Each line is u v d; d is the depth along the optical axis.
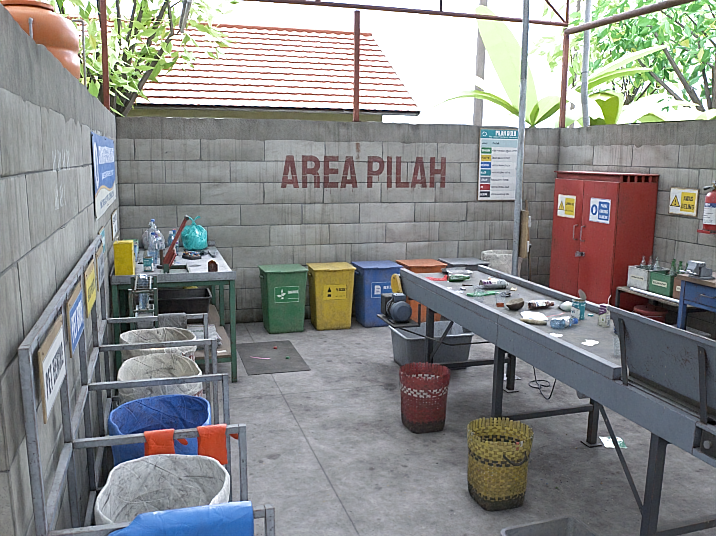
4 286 1.485
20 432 1.576
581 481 3.501
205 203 6.480
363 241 7.021
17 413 1.556
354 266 6.801
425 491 3.393
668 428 2.409
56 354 1.814
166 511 1.671
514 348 3.470
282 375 5.180
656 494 2.507
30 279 1.801
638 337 2.540
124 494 2.060
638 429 4.184
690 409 2.382
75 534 1.582
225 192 6.519
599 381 2.795
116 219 5.589
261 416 4.356
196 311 5.827
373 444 3.951
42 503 1.546
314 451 3.846
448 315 4.252
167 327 3.726
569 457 3.788
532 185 7.497
